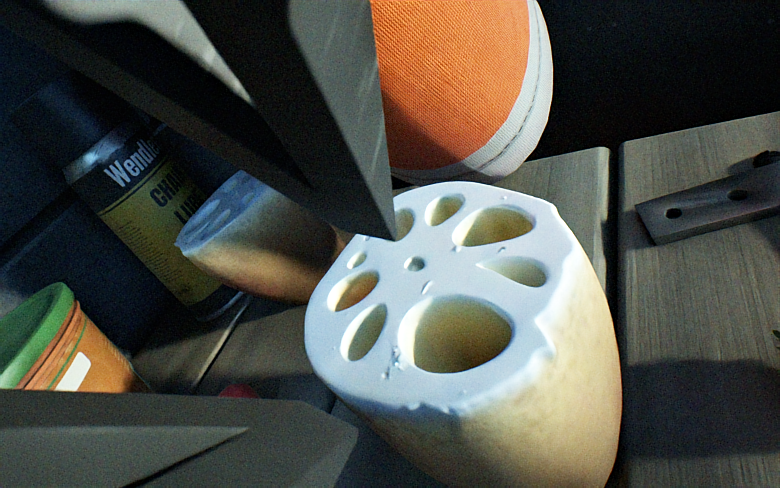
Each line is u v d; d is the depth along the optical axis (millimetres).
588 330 100
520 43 182
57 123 303
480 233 135
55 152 307
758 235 159
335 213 77
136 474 50
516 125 183
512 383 88
